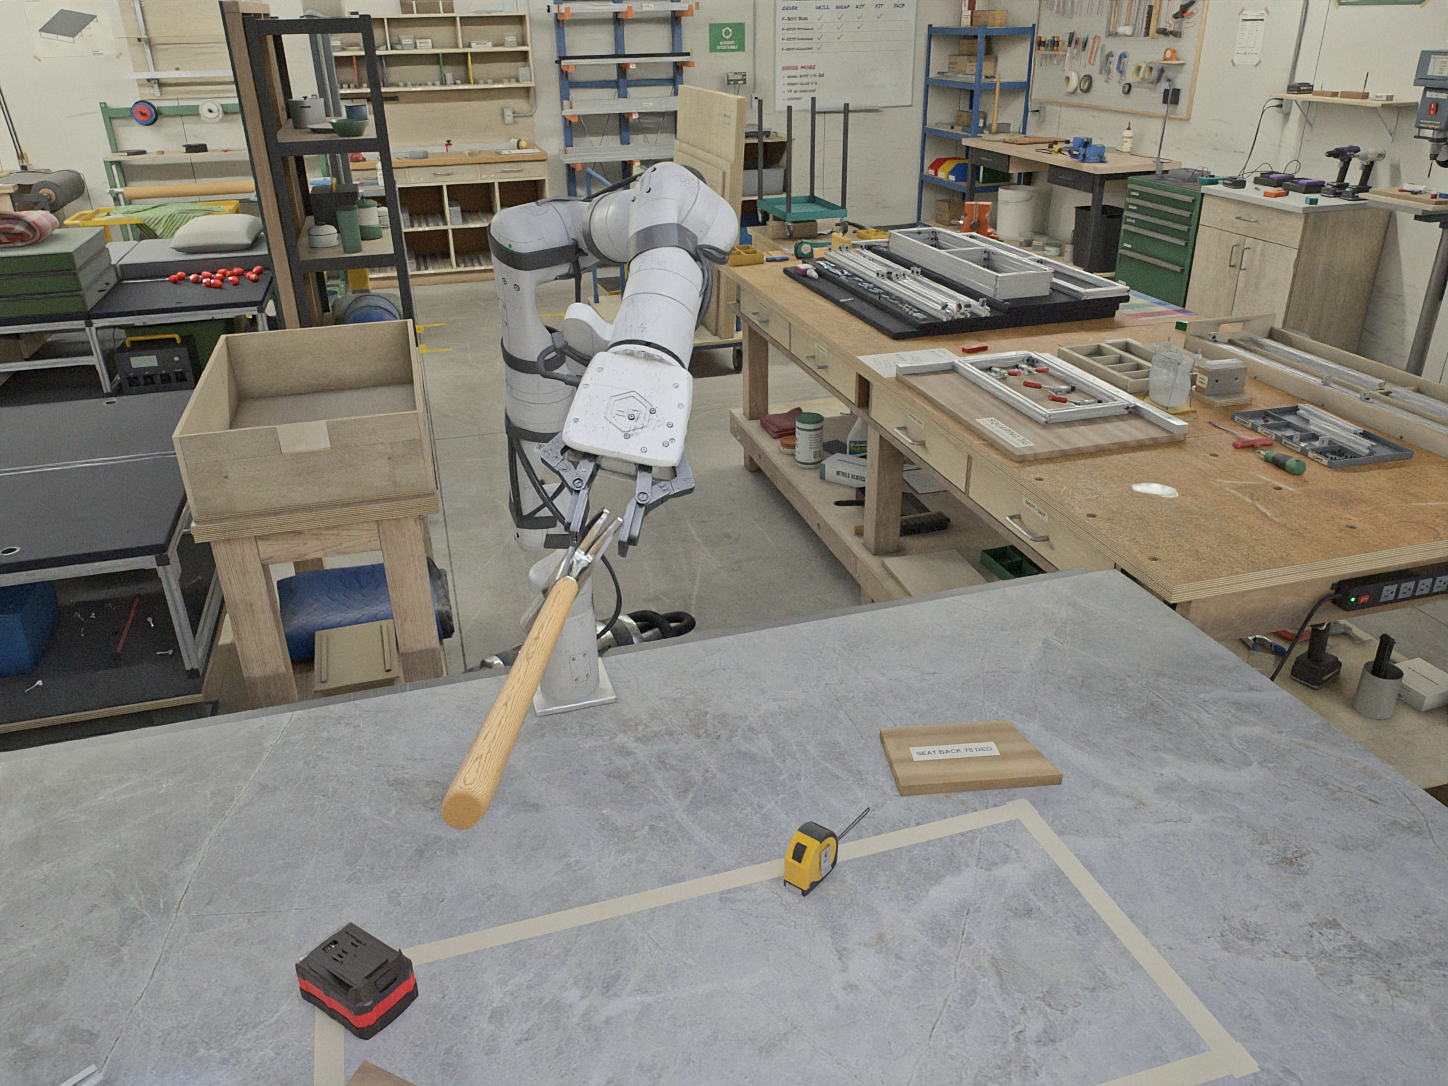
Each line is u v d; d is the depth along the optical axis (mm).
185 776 1525
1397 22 5356
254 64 3843
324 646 2819
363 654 2791
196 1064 1105
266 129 3937
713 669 1748
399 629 2495
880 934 1243
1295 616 2115
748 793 1470
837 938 1238
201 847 1394
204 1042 1128
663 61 8141
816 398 5687
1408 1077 1066
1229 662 1738
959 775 1467
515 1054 1108
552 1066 1095
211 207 6246
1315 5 5808
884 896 1295
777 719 1622
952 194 9681
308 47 7870
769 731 1595
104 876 1350
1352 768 1494
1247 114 6373
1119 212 7335
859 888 1308
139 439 2841
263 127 4277
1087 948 1219
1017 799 1449
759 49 8723
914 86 9187
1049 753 1536
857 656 1775
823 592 3802
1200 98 6723
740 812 1436
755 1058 1099
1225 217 5922
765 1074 1082
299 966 1152
